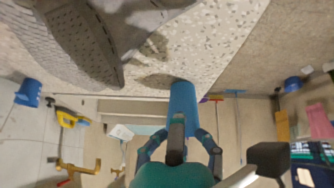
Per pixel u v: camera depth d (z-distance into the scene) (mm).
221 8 131
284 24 1004
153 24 116
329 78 1520
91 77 162
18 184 294
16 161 288
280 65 1650
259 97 2691
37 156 352
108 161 1167
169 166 108
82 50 126
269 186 2080
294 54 1373
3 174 266
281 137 1994
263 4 114
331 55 1307
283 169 57
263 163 65
